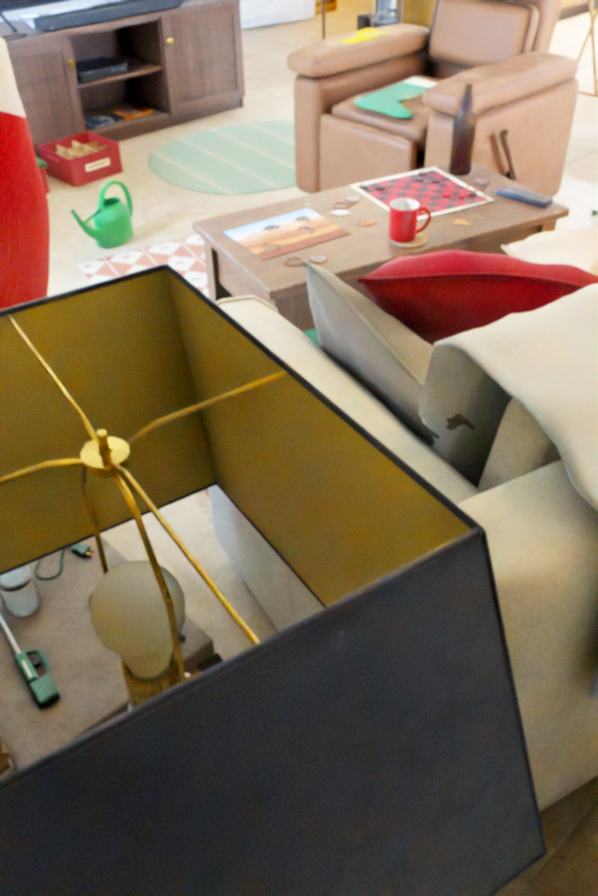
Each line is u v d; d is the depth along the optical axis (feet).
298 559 2.259
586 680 3.695
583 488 3.155
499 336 3.522
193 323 1.981
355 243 7.403
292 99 16.077
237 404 2.006
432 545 1.410
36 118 13.009
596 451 3.211
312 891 1.328
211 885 1.188
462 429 4.178
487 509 3.291
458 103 9.143
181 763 1.068
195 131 14.666
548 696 3.585
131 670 1.778
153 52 14.173
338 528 1.813
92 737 0.970
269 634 5.893
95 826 1.027
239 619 1.114
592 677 3.711
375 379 4.630
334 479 1.673
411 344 4.469
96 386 2.084
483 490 4.092
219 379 2.032
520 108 9.932
